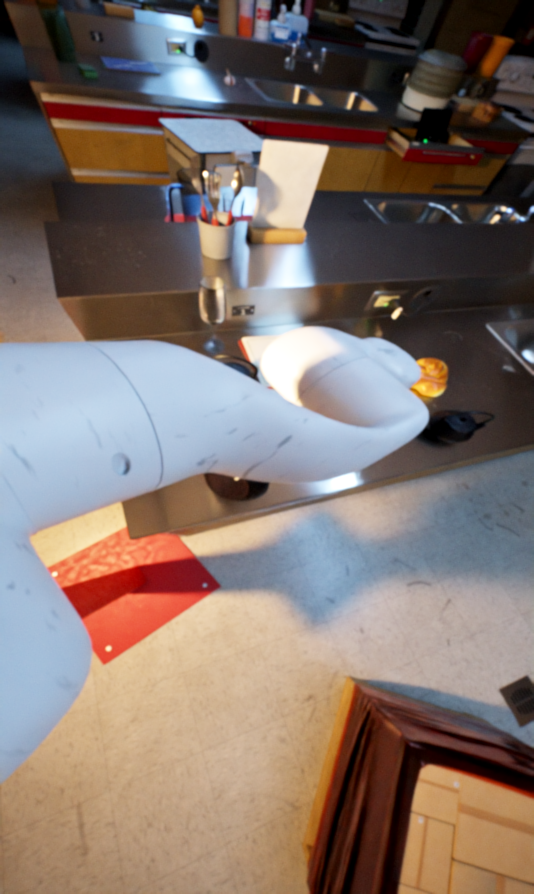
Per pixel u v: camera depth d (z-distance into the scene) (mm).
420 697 1235
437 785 783
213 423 118
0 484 75
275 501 627
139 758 1041
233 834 988
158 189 1140
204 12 2770
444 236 981
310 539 1476
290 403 134
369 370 207
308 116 1828
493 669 1320
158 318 739
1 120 3005
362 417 201
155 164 1880
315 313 870
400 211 1417
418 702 1180
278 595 1340
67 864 913
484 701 1260
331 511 1559
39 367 85
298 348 214
